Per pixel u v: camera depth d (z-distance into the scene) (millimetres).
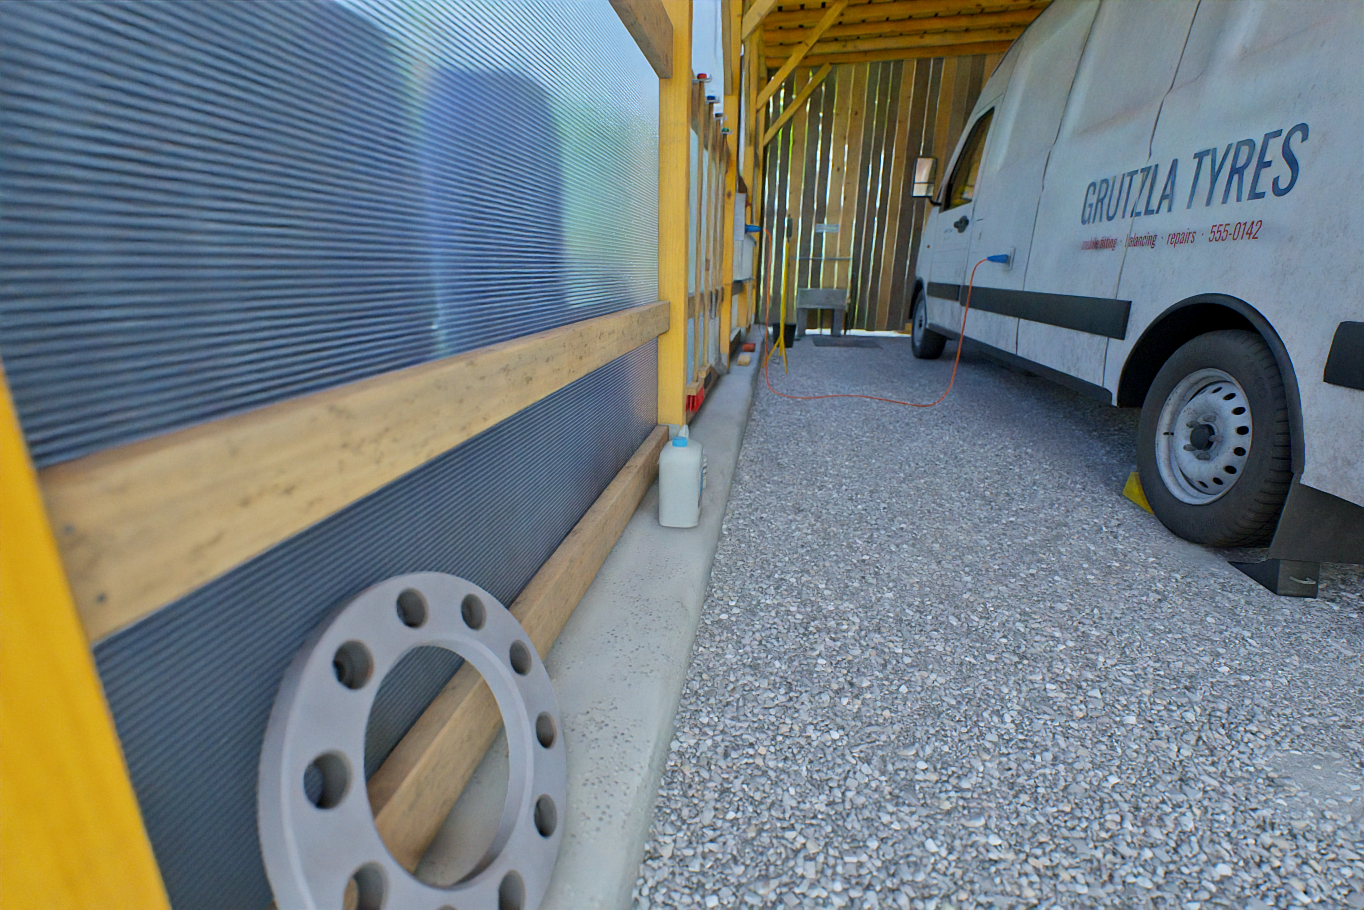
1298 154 1603
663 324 2181
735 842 949
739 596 1665
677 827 970
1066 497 2418
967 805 1024
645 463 2020
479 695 921
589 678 1159
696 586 1564
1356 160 1437
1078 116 2937
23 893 312
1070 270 2833
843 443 3114
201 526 452
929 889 878
